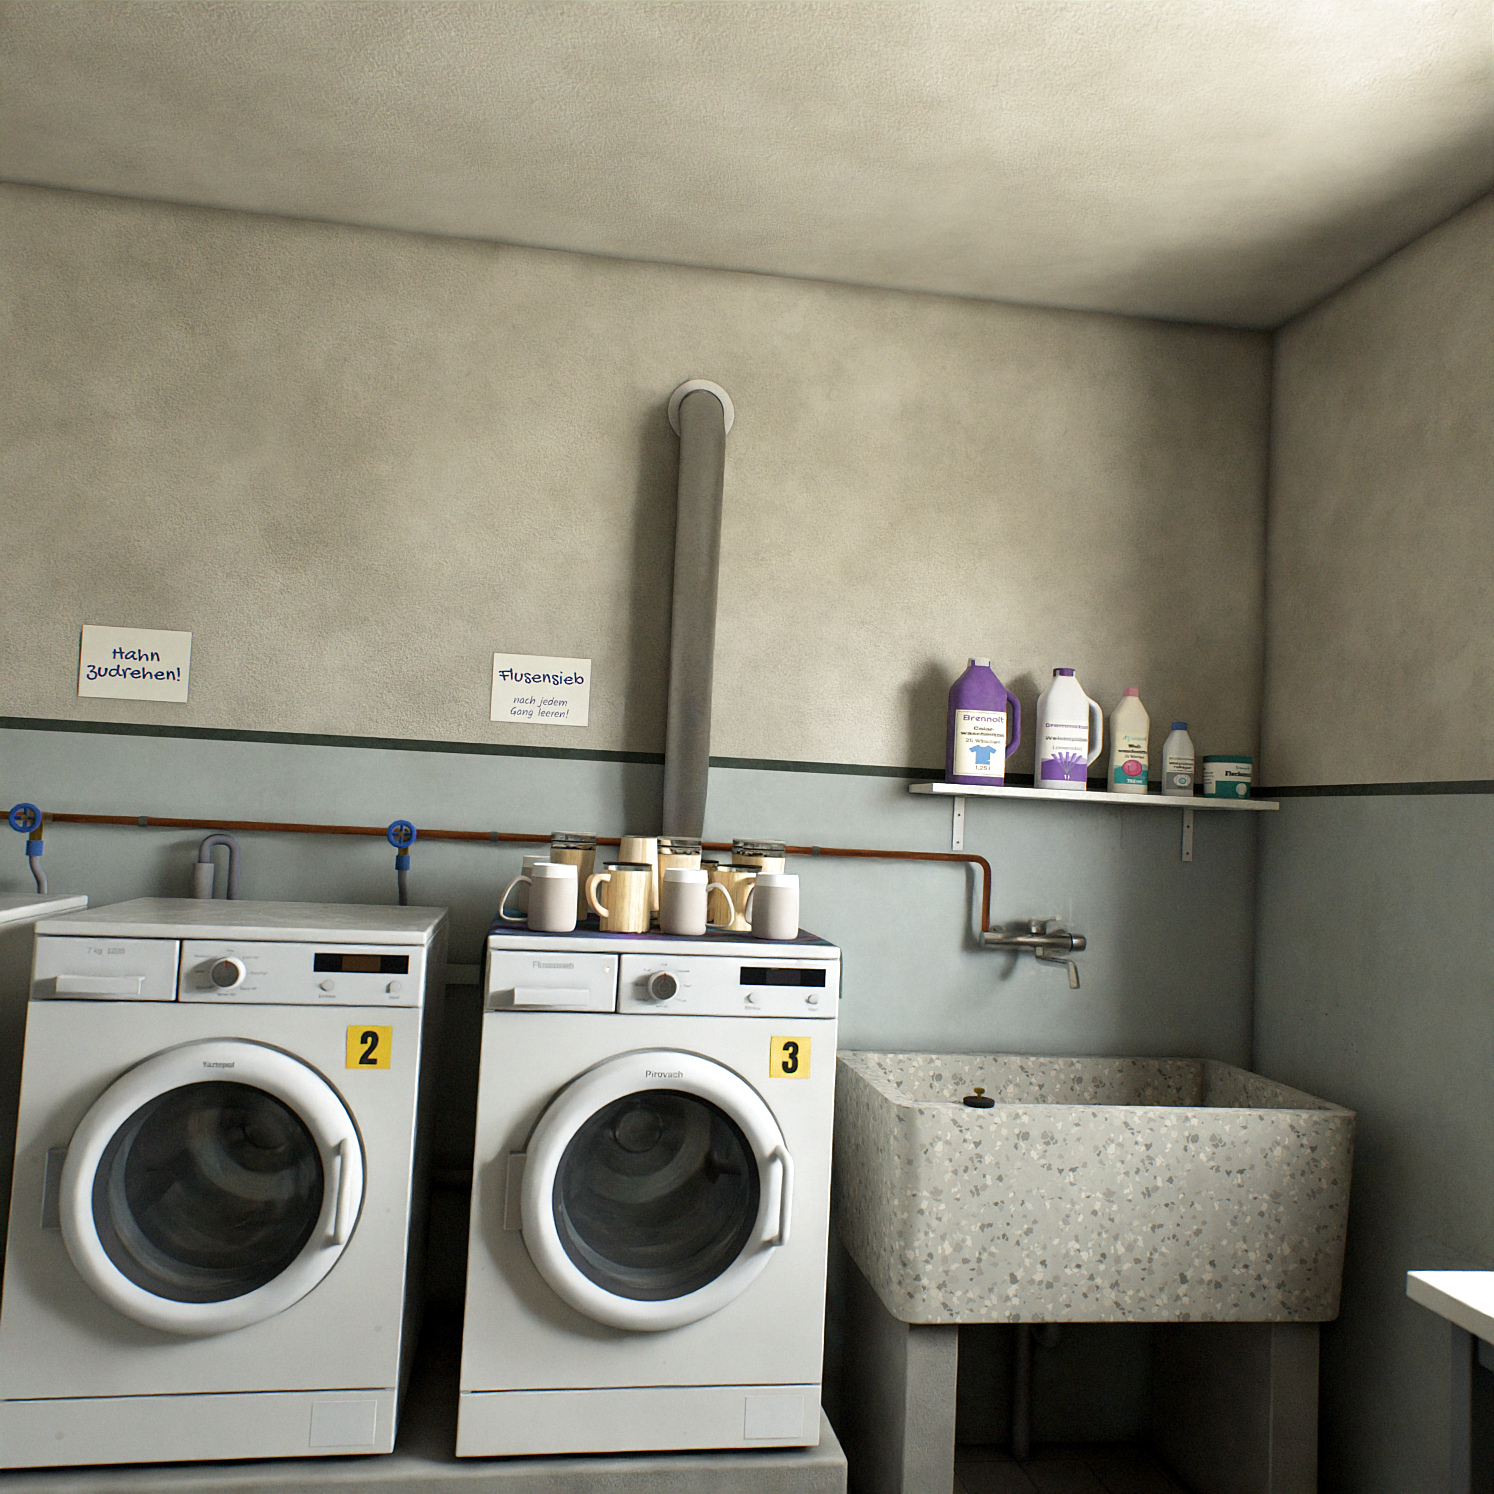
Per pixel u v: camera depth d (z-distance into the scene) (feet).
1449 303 8.164
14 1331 6.523
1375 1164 8.389
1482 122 7.151
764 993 7.118
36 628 8.615
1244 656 9.989
